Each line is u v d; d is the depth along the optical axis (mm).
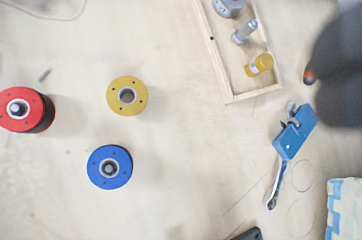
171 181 221
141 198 211
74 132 198
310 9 306
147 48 225
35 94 166
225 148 242
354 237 221
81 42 206
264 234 249
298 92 282
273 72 253
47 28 197
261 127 258
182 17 240
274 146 246
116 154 182
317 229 275
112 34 215
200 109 237
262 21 275
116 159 182
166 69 229
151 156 218
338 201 249
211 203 232
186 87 234
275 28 280
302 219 268
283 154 241
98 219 197
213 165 236
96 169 176
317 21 308
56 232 185
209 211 230
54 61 197
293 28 291
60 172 191
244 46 247
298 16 297
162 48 230
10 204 177
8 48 186
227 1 217
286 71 279
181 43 237
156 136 221
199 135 234
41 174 186
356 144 312
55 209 187
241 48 246
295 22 294
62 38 200
